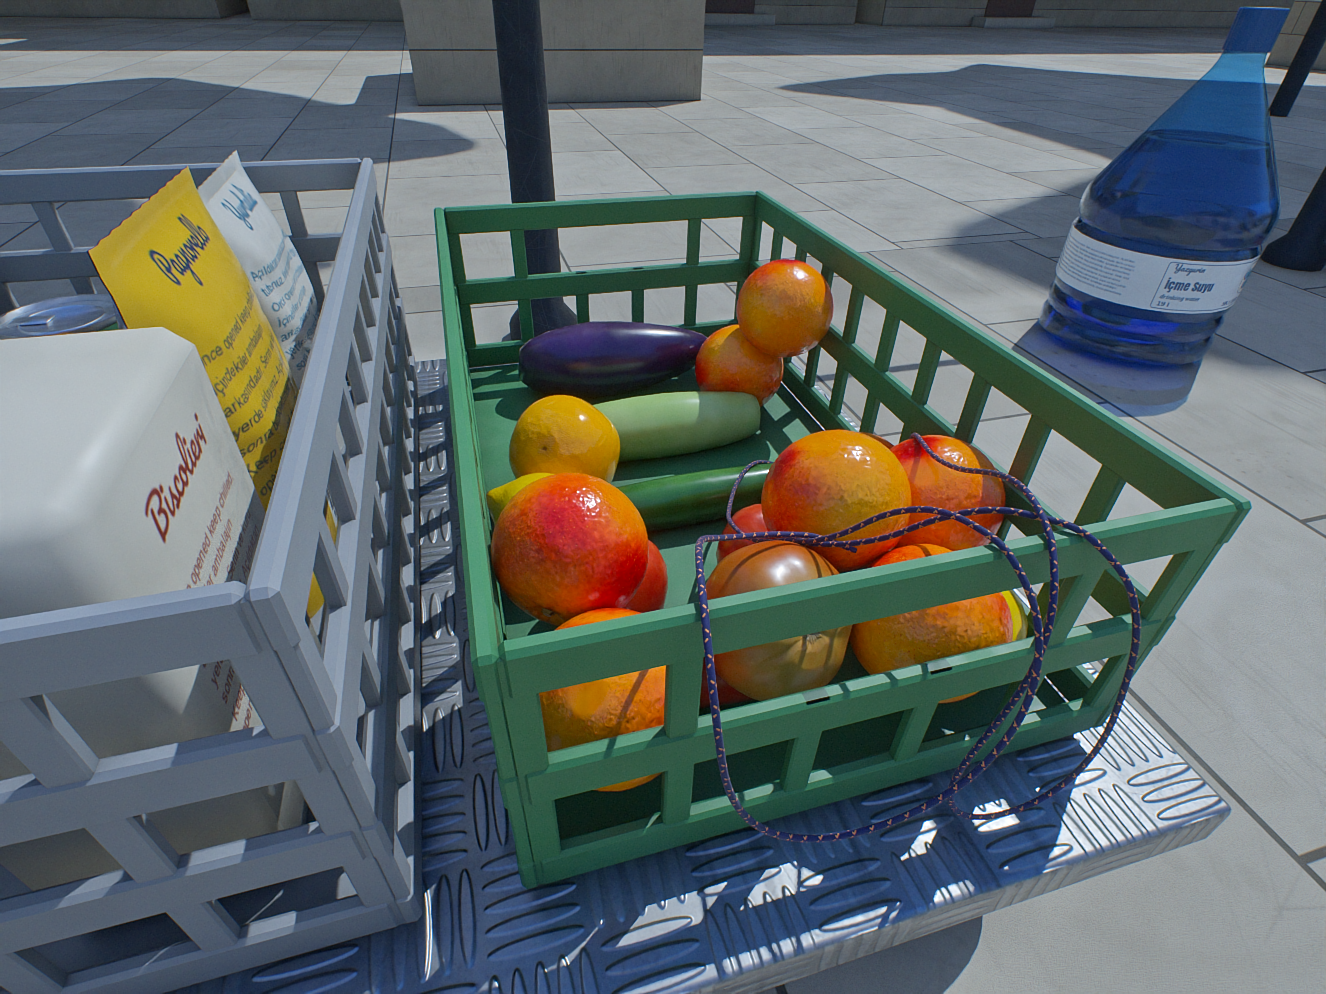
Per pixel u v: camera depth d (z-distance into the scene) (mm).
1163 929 465
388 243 571
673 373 621
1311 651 664
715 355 563
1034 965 447
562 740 267
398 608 336
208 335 319
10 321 479
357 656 237
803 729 273
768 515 350
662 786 277
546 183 1034
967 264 1558
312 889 287
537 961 278
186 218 351
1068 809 334
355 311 348
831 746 345
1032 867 311
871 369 501
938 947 454
